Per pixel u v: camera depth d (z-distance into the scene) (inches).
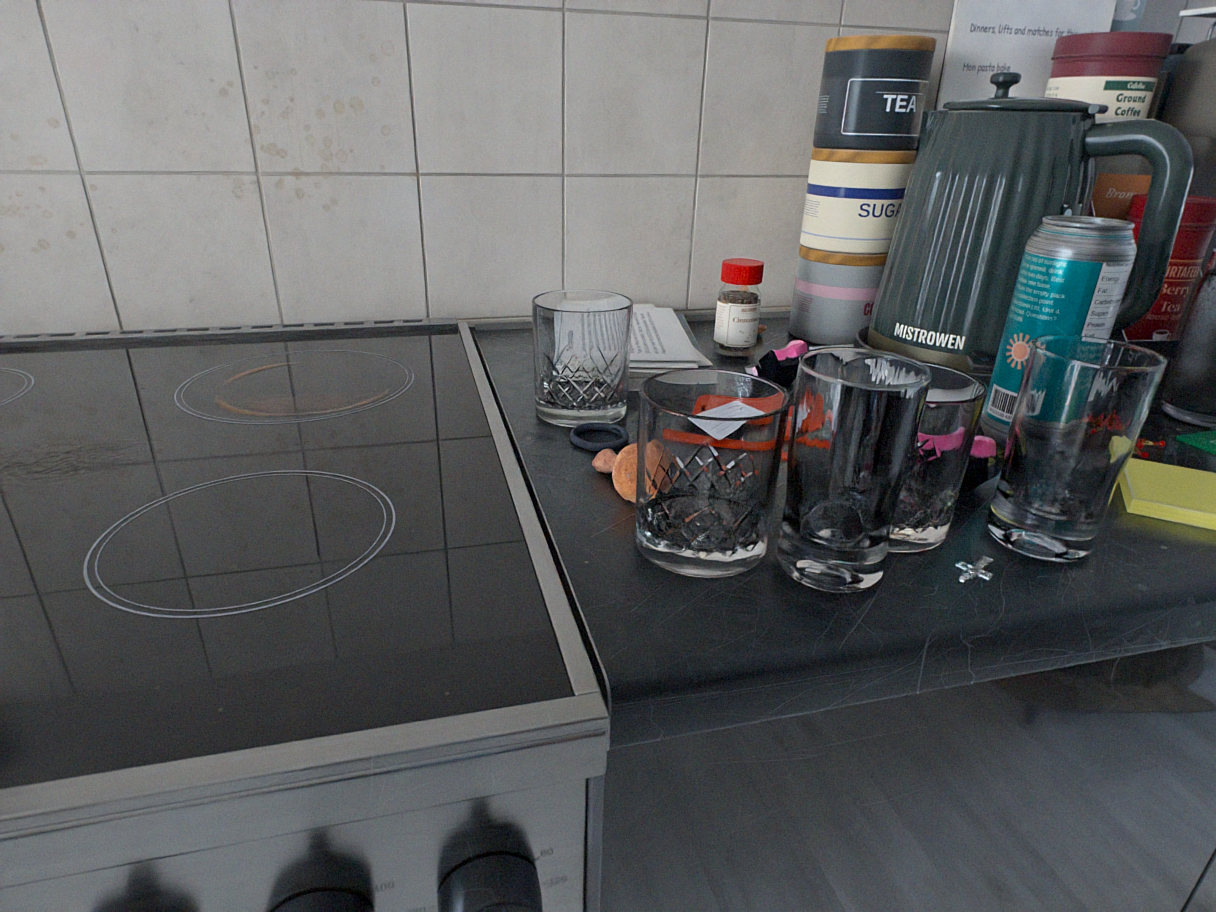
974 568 16.24
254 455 19.39
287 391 23.85
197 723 10.91
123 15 25.89
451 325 31.17
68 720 10.91
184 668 11.97
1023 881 20.50
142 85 26.85
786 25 31.41
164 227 28.88
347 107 28.71
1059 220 20.86
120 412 21.91
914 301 26.05
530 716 11.12
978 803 18.32
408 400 23.35
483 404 23.08
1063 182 23.33
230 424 21.26
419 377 25.40
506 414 24.06
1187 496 18.82
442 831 11.55
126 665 12.01
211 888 10.88
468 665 12.19
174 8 26.15
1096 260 19.14
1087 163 23.64
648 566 16.07
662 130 31.95
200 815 10.08
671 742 14.71
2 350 27.14
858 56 27.82
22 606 13.36
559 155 31.35
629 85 30.88
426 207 30.91
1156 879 22.44
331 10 27.30
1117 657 17.20
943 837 18.57
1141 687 17.95
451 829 11.58
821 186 30.32
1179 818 21.19
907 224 26.24
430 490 17.81
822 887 18.18
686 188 33.27
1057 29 31.32
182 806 9.96
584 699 11.47
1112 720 18.24
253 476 18.28
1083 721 17.95
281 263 30.46
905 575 15.97
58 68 26.06
